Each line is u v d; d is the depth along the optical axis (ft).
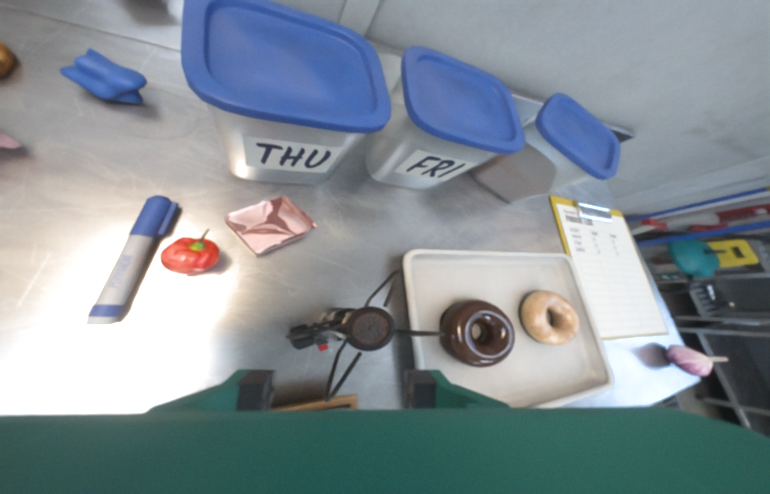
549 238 1.484
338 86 0.674
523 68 1.269
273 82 0.598
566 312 1.185
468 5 0.966
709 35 1.166
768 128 2.004
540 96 1.470
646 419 0.219
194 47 0.530
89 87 0.786
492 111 0.935
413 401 0.333
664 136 2.006
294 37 0.682
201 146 0.903
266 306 0.807
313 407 0.663
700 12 1.058
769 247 5.930
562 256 1.351
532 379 1.085
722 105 1.676
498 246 1.299
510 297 1.198
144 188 0.791
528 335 1.160
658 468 0.164
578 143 1.102
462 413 0.219
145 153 0.826
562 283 1.362
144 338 0.672
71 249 0.678
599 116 1.694
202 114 0.945
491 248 1.275
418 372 0.363
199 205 0.834
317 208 0.990
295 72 0.634
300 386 0.767
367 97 0.709
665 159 2.418
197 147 0.896
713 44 1.214
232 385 0.303
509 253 1.197
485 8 0.981
